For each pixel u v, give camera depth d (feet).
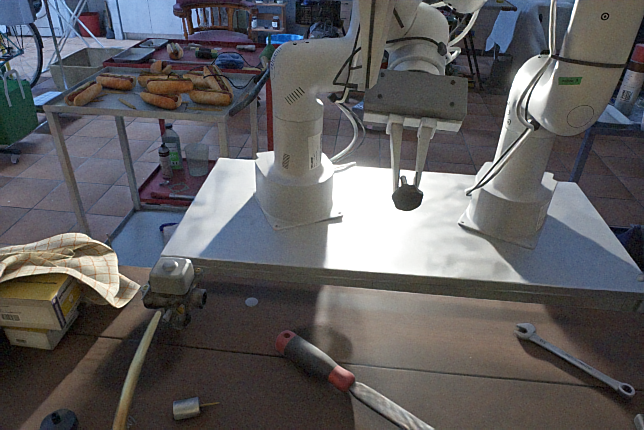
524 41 14.313
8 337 1.791
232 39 11.458
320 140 2.454
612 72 1.764
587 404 1.672
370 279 2.300
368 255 2.364
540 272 2.291
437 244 2.461
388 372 1.772
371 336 1.925
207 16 16.900
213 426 1.564
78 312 1.962
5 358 1.760
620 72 1.784
